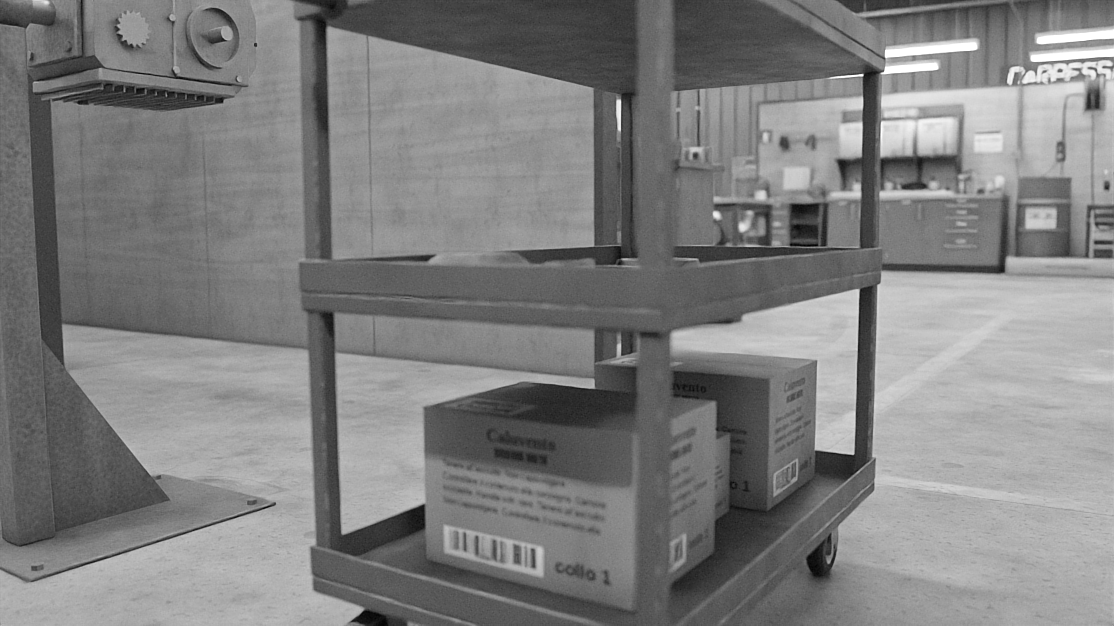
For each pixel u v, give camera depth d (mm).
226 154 4511
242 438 2500
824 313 5870
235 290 4561
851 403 2933
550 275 883
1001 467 2140
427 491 1149
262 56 4306
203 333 4737
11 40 1553
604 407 1126
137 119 4905
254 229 4441
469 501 1112
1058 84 10127
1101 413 2727
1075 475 2059
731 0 977
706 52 1278
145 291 4995
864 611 1353
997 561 1542
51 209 3540
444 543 1141
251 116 4384
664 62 809
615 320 848
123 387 3303
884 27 17905
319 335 1076
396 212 3920
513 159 3561
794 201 11423
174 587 1457
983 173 10652
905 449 2327
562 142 3432
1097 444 2344
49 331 3558
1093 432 2480
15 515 1605
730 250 1625
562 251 1552
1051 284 8504
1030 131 10332
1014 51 16662
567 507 1033
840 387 3221
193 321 4775
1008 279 9285
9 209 1568
